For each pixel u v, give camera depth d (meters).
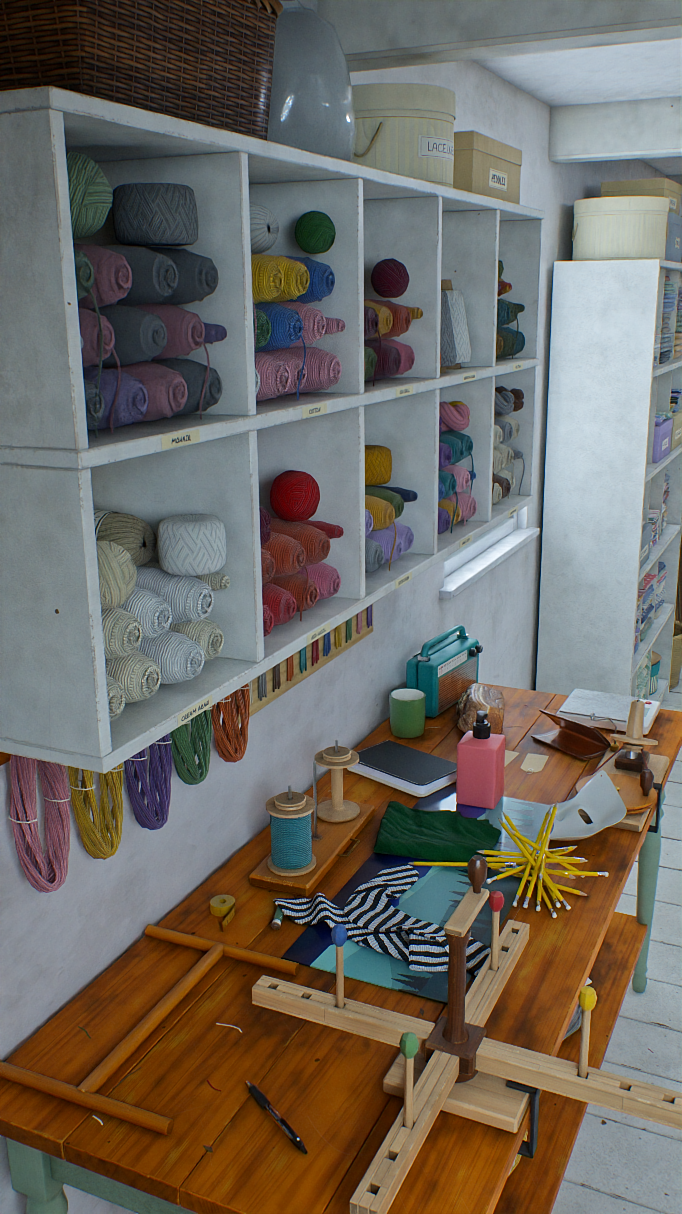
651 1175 2.151
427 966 1.581
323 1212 1.171
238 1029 1.462
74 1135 1.279
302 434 1.652
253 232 1.464
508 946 1.534
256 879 1.804
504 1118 1.274
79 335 1.007
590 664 3.728
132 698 1.225
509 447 2.458
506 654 3.511
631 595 3.605
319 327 1.499
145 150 1.214
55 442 1.031
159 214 1.170
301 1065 1.392
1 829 1.383
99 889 1.593
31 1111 1.318
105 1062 1.370
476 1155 1.243
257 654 1.395
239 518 1.352
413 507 1.962
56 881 1.396
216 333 1.269
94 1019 1.485
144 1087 1.356
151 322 1.149
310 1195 1.190
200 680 1.336
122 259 1.116
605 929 1.711
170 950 1.641
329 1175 1.217
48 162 0.954
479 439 2.217
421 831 1.954
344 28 1.890
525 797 2.129
